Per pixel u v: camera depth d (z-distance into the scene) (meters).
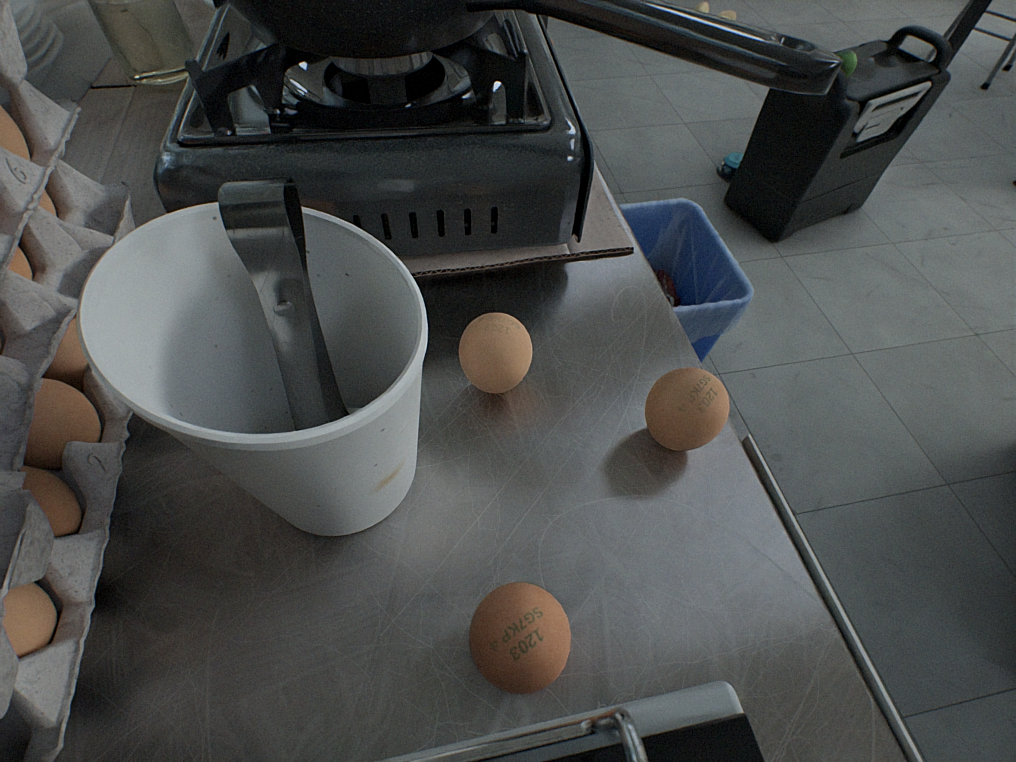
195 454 0.319
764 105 1.577
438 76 0.505
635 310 0.396
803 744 0.244
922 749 0.960
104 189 0.336
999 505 1.236
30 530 0.218
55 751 0.213
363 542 0.292
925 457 1.303
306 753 0.237
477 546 0.292
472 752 0.163
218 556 0.285
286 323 0.229
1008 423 1.366
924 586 1.125
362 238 0.238
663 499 0.311
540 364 0.365
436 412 0.341
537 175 0.359
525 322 0.386
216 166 0.336
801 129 1.496
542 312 0.392
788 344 1.497
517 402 0.347
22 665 0.211
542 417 0.341
